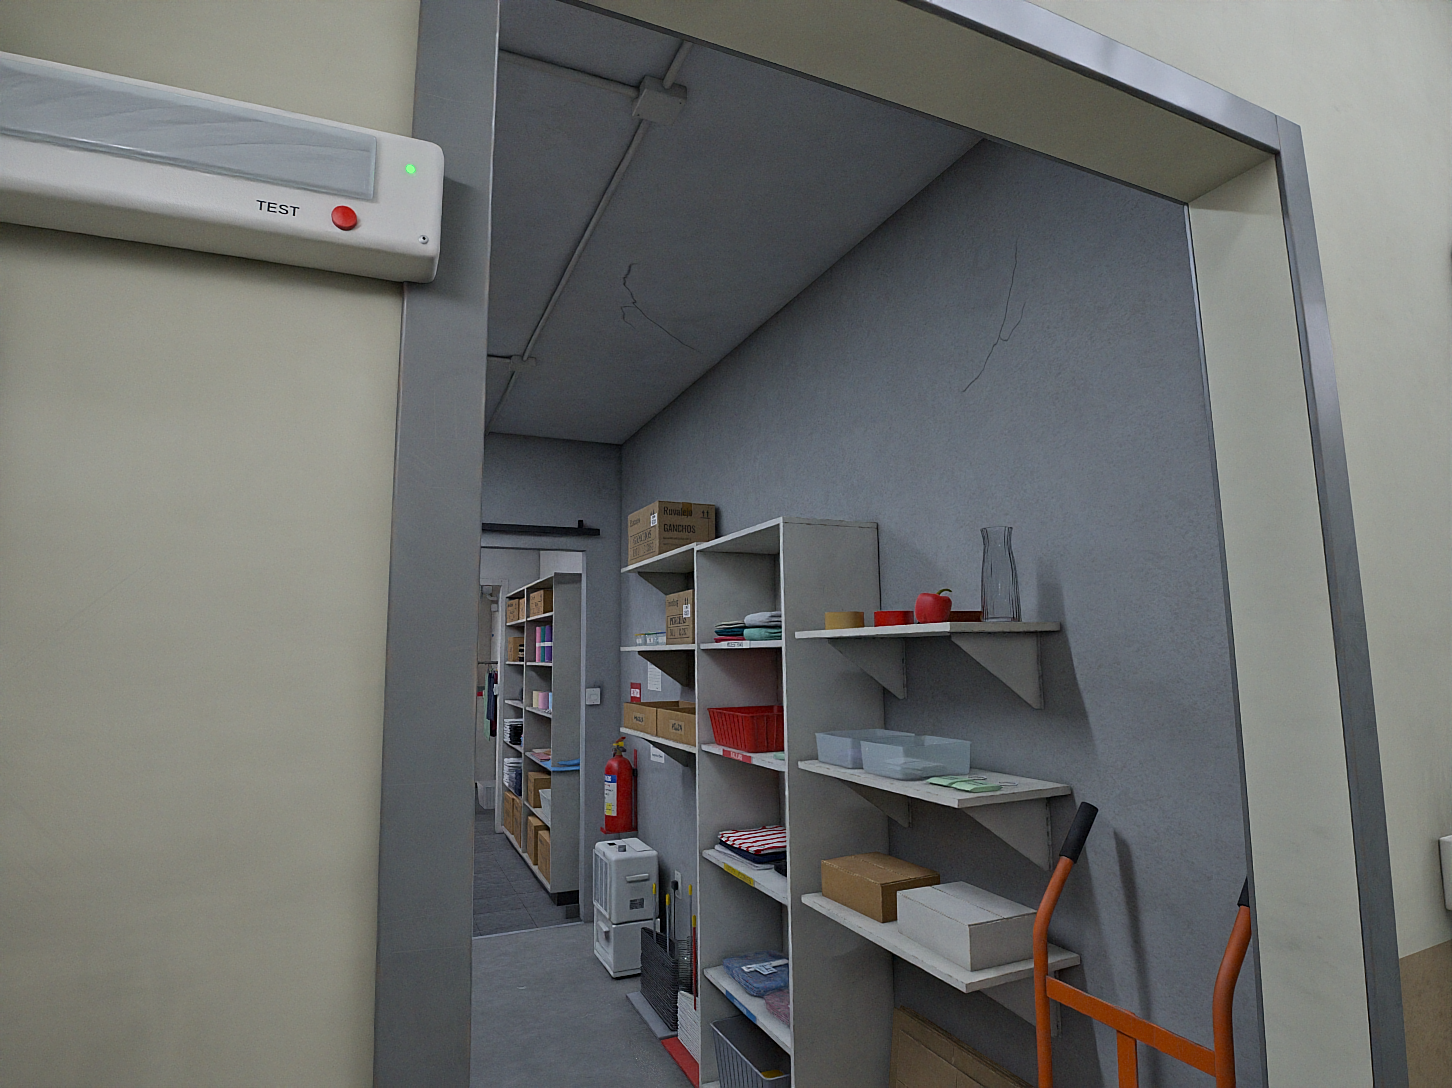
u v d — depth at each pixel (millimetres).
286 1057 439
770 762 2217
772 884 2235
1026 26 800
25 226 438
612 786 4189
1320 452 921
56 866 408
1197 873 1375
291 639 468
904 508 2207
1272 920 945
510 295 2805
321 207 459
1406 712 945
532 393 3865
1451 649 1009
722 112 1864
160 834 429
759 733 2418
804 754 2125
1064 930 1635
